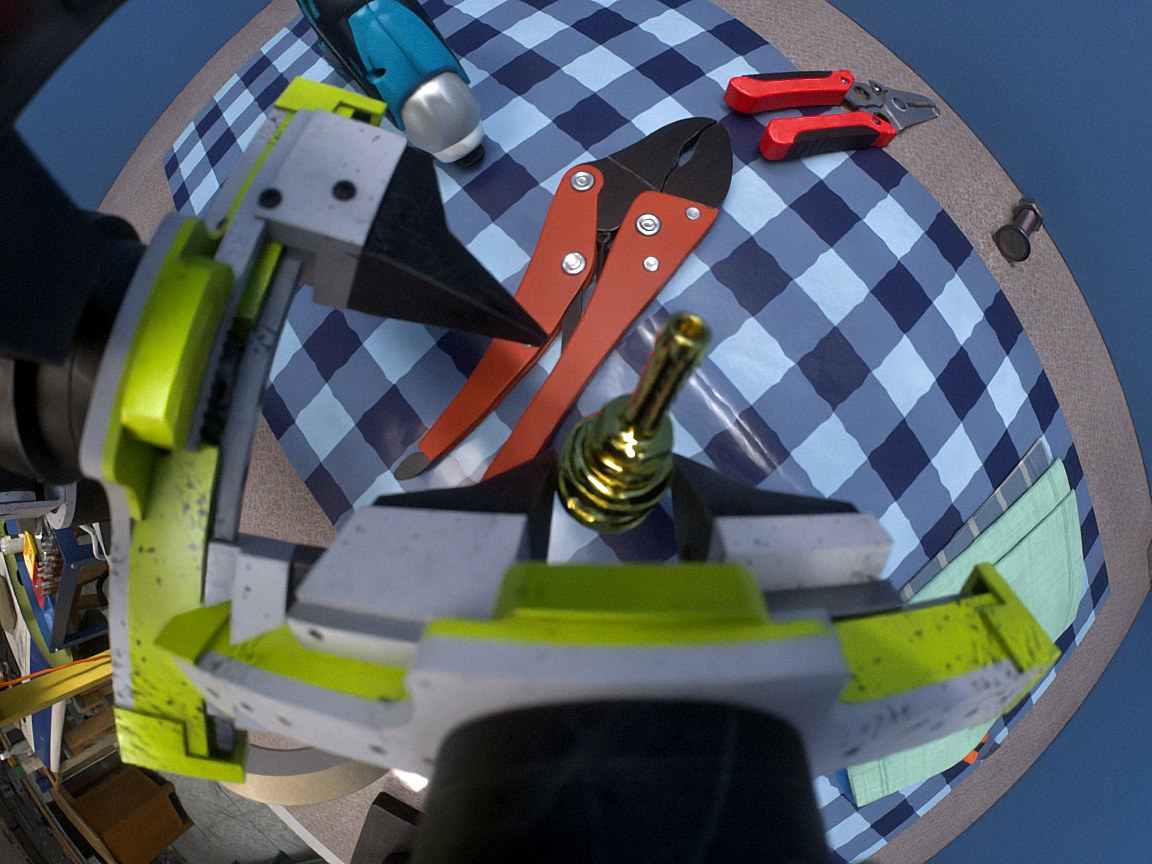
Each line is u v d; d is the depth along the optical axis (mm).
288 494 224
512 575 56
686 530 111
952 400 191
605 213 195
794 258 199
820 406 198
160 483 64
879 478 195
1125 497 171
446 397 214
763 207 201
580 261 193
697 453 203
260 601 66
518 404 211
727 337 202
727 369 201
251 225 72
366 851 207
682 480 119
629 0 206
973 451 189
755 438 198
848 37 194
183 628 59
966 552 184
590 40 209
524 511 91
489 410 208
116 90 177
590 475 118
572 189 195
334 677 59
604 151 208
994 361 188
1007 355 186
